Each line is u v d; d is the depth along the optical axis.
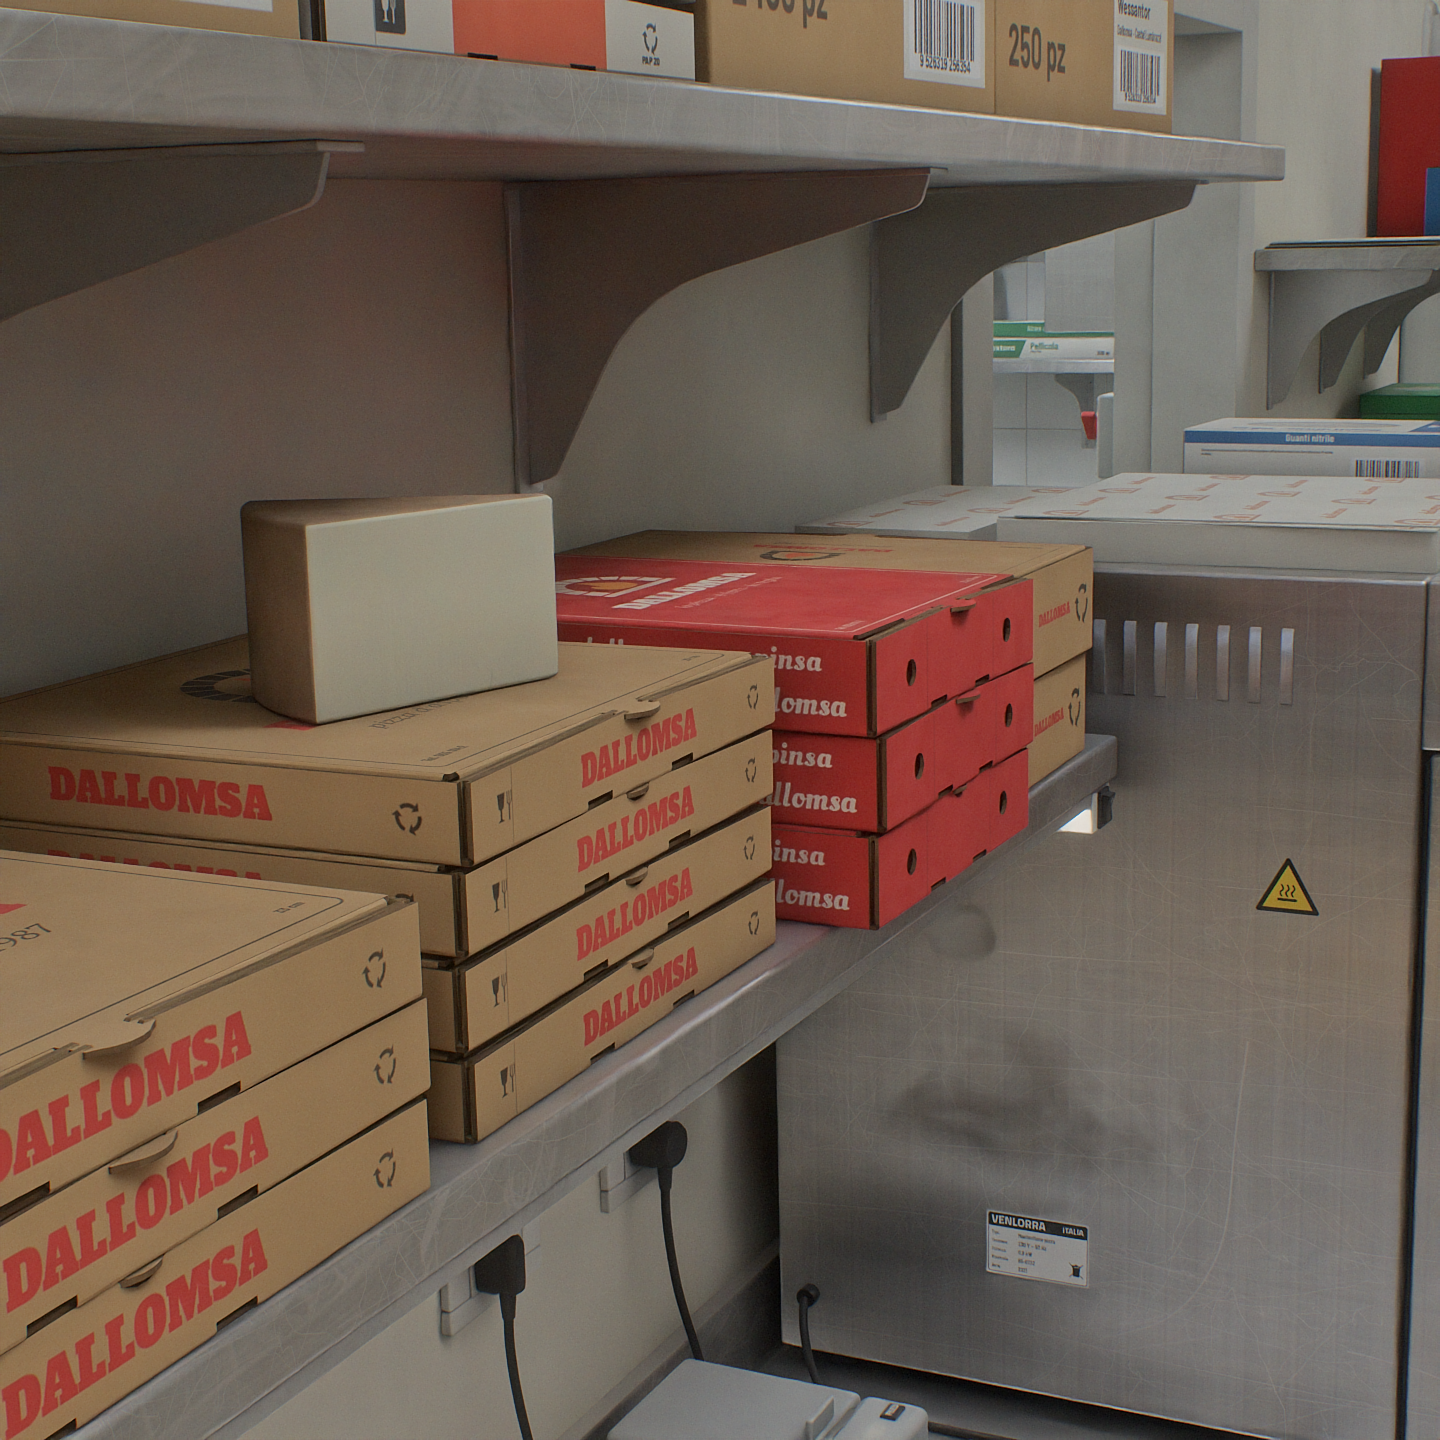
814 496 1.990
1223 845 1.662
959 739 1.267
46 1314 0.689
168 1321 0.738
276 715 1.017
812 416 1.975
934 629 1.223
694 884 1.082
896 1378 1.888
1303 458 1.958
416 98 0.846
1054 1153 1.764
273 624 1.005
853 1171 1.843
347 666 0.998
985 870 1.405
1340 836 1.625
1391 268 3.231
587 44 1.002
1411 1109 1.658
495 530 1.049
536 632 1.075
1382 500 1.747
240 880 0.875
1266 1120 1.687
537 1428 1.663
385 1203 0.848
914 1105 1.808
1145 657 1.661
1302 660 1.613
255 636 1.028
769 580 1.355
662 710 1.036
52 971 0.770
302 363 1.331
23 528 1.139
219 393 1.267
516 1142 0.923
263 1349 0.779
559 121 0.937
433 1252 0.871
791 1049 1.846
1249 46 3.160
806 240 1.440
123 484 1.202
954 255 2.039
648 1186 1.795
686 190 1.469
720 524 1.830
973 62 1.400
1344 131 3.798
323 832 0.921
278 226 1.303
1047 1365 1.801
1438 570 1.600
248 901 0.847
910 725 1.200
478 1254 0.906
